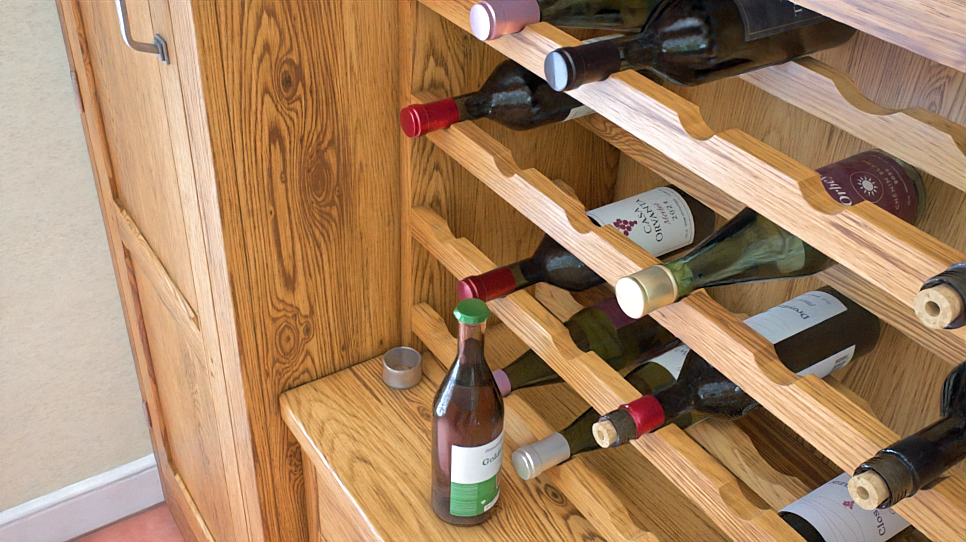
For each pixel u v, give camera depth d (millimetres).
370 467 1037
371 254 1100
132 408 1816
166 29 927
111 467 1858
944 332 753
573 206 818
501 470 1041
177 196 1129
